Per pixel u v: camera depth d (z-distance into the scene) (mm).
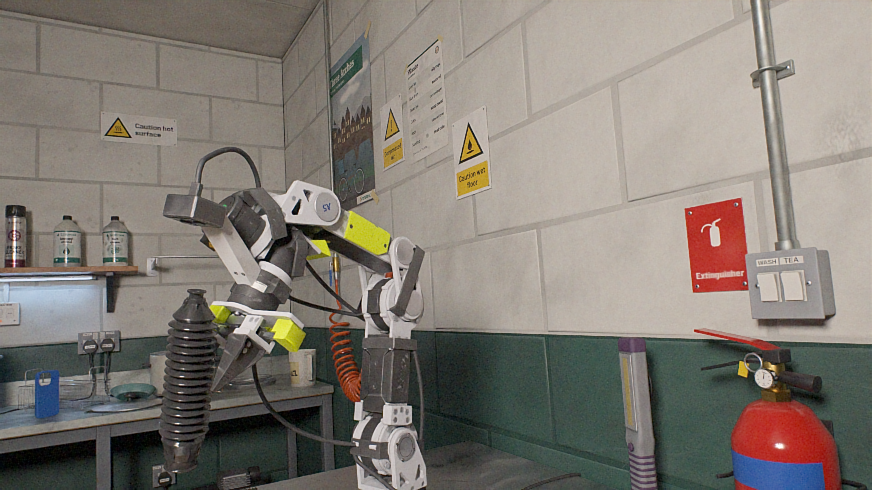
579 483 997
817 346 692
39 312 2207
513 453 1215
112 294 2259
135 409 1859
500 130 1249
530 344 1162
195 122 2584
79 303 2278
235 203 609
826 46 680
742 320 772
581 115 1035
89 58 2391
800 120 706
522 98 1182
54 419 1757
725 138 792
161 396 2133
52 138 2292
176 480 2388
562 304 1079
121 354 2334
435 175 1500
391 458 738
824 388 684
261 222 634
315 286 2386
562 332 1083
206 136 2603
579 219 1042
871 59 640
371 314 794
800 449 616
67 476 2196
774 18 733
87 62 2386
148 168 2464
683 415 853
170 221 2485
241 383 2339
